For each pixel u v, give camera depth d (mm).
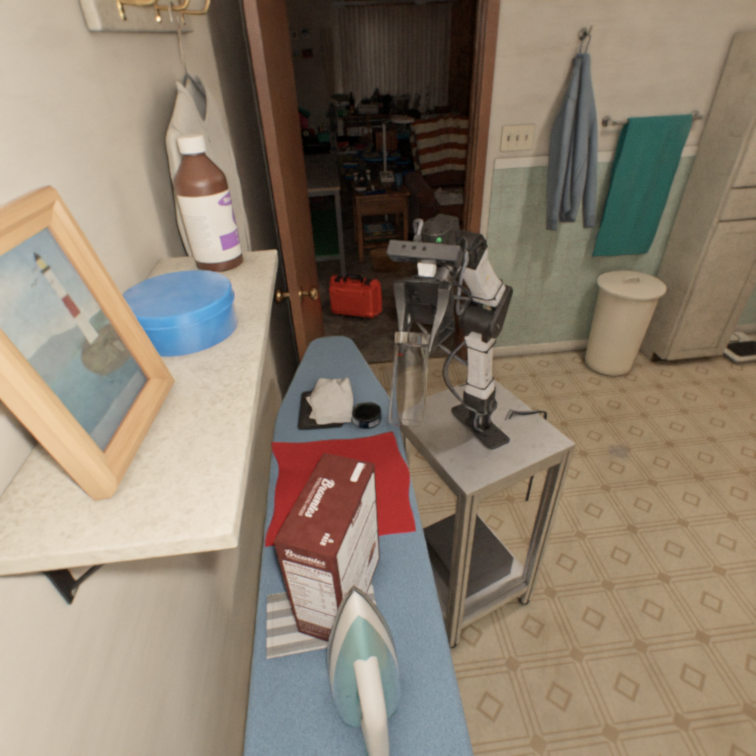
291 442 1320
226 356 534
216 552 939
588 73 2186
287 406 1450
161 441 425
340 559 740
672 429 2541
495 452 1317
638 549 1974
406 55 7674
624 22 2157
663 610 1767
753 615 1740
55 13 534
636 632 1707
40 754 398
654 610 1768
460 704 797
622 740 1453
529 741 1460
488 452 1318
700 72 2310
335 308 3604
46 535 348
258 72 1379
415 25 7461
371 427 1352
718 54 2273
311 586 778
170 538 342
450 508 2178
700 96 2372
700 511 2114
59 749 423
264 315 609
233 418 447
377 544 977
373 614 692
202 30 1253
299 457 1272
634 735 1462
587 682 1584
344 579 779
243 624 1091
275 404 1908
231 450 412
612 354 2849
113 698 518
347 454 1274
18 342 327
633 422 2597
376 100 7438
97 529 350
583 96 2202
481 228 2639
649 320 2740
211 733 812
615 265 2857
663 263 2850
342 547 740
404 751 746
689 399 2735
